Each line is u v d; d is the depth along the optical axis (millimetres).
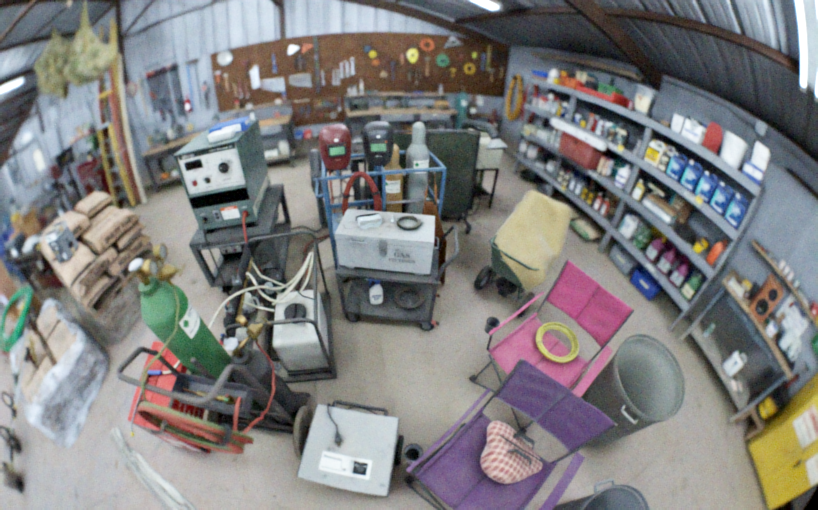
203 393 933
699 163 1590
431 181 2869
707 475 660
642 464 1056
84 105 3017
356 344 2117
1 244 1609
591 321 1491
